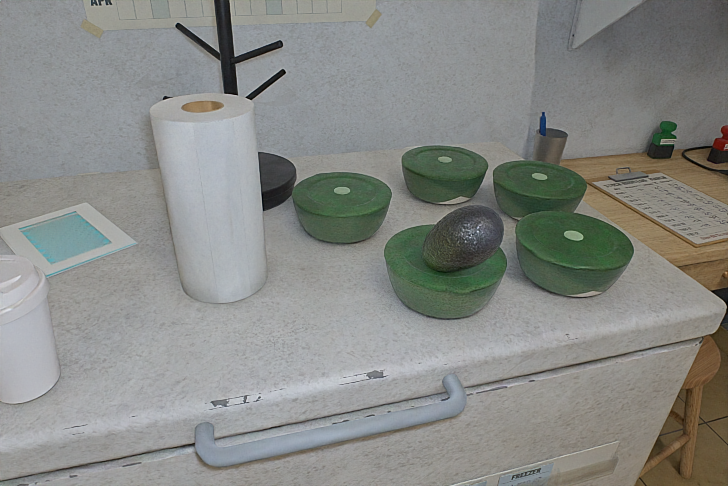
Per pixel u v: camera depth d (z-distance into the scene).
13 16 0.856
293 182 0.871
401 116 1.142
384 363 0.551
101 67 0.932
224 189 0.560
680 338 0.659
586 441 0.729
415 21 1.047
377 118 1.129
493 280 0.585
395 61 1.077
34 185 0.903
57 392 0.503
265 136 1.080
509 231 0.804
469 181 0.840
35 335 0.465
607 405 0.697
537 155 1.212
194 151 0.531
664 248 0.949
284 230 0.789
